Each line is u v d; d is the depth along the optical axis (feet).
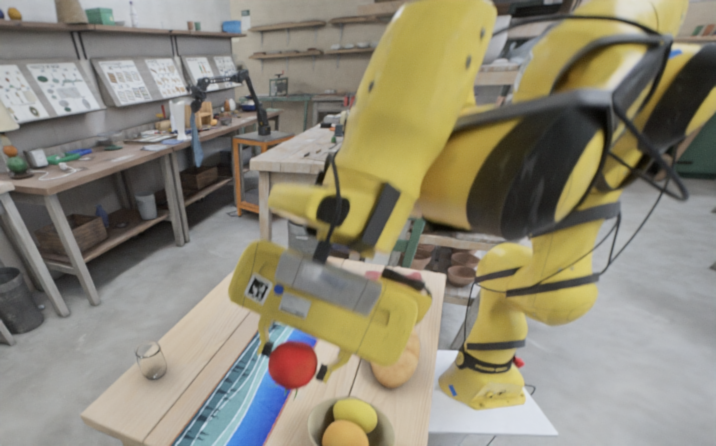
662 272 8.049
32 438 5.241
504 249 2.417
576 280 1.995
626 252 8.880
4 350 6.952
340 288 0.889
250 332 2.876
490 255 2.485
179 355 2.692
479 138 0.885
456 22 0.739
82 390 5.978
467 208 0.956
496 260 2.421
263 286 1.132
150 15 9.590
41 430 5.351
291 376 1.196
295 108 18.283
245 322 2.989
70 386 6.068
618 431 4.854
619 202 1.844
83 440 5.168
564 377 5.681
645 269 8.189
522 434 2.736
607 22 1.042
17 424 5.465
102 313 7.835
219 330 2.918
